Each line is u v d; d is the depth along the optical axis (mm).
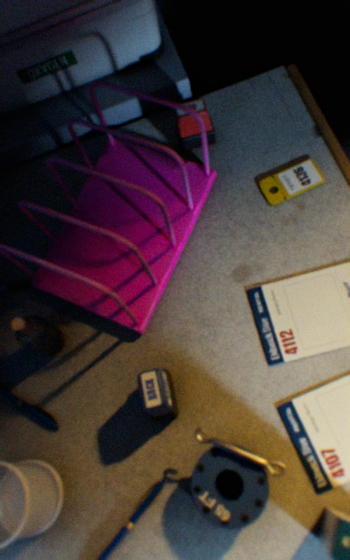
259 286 616
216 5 1737
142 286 626
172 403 556
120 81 731
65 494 569
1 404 621
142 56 716
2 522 560
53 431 597
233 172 683
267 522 524
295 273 616
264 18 1675
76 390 611
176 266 647
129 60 718
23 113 742
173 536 534
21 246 699
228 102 727
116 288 631
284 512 524
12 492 577
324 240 625
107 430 587
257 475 499
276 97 715
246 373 583
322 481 526
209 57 1650
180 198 663
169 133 725
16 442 600
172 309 627
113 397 600
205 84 1831
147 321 616
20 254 518
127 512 551
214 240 651
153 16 669
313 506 521
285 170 666
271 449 548
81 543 548
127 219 665
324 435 542
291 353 580
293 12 1945
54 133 726
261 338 592
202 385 586
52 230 700
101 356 621
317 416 550
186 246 655
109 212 673
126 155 702
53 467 582
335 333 579
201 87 1891
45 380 622
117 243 654
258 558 513
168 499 548
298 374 572
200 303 623
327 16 1909
